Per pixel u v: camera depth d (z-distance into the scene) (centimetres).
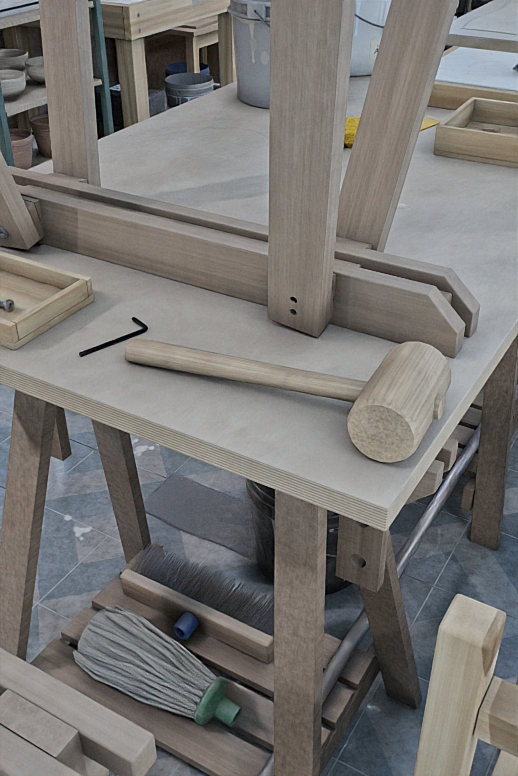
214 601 143.6
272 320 86.9
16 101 258.7
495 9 219.5
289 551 98.6
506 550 176.4
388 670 140.4
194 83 358.8
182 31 364.0
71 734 50.4
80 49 100.9
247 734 127.0
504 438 168.0
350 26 61.5
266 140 135.7
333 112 65.0
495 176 121.5
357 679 134.2
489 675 54.0
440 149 128.4
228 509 187.1
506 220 108.2
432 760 58.8
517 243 102.3
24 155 270.0
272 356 81.1
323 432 71.0
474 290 92.2
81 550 177.1
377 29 164.5
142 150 131.9
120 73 298.0
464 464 175.5
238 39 147.3
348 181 88.4
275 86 66.2
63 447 127.3
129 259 96.5
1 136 251.0
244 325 86.1
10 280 93.0
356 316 83.9
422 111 83.7
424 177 121.3
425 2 79.2
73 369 79.3
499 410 166.8
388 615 127.8
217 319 87.1
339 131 67.4
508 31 196.0
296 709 105.5
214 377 78.1
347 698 131.3
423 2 79.3
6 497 122.1
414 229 106.0
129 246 95.4
